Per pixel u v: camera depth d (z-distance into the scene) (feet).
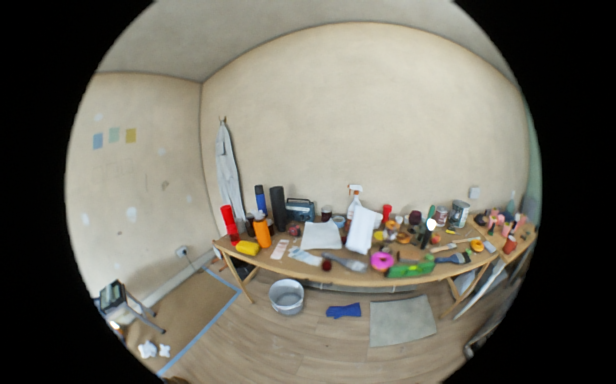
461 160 1.747
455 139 1.708
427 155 2.151
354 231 1.887
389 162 2.536
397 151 2.410
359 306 2.562
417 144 2.190
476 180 1.584
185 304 2.109
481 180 1.481
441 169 2.067
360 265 1.543
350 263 1.610
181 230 3.554
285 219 2.627
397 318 1.798
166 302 1.772
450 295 1.468
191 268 3.569
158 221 2.683
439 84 1.454
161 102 2.267
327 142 2.885
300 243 2.283
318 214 3.417
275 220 2.593
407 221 2.248
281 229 2.676
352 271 1.518
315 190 3.276
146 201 2.301
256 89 3.050
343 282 1.415
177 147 3.386
